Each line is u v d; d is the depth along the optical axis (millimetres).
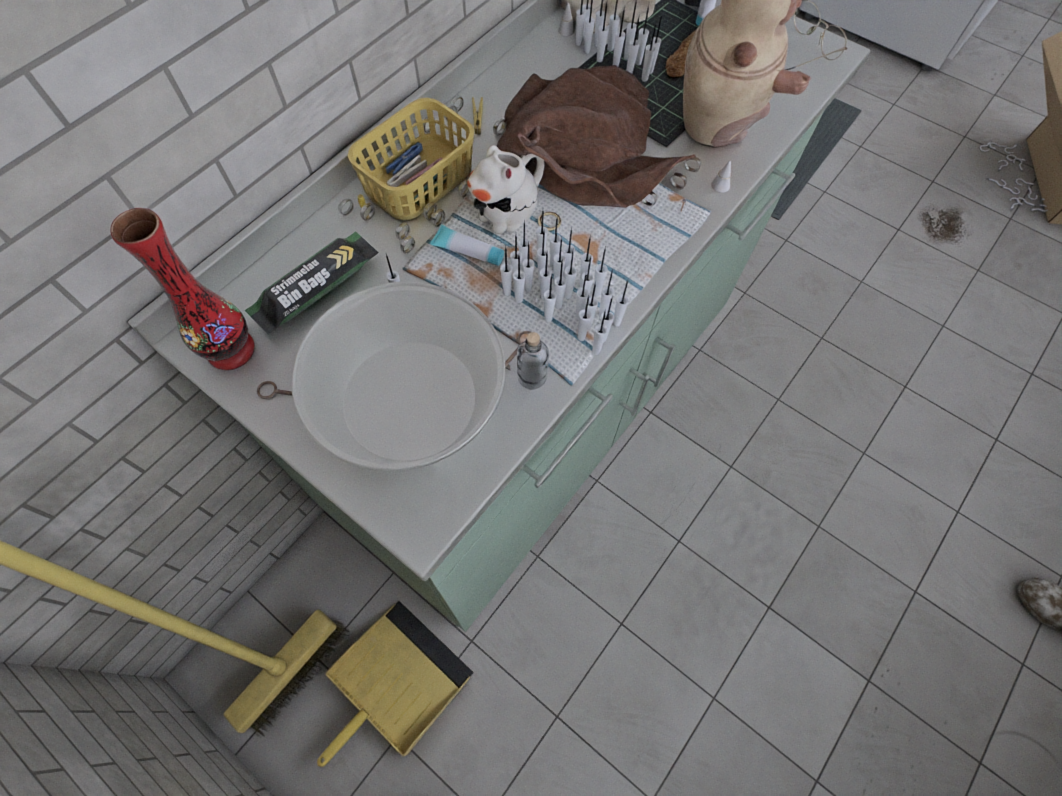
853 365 1843
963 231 2047
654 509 1664
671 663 1507
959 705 1468
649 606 1561
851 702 1470
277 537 1543
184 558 1277
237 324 816
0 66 587
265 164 879
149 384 941
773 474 1704
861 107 2286
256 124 832
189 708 1461
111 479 992
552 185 974
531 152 882
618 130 1016
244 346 865
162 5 663
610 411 1292
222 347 811
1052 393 1802
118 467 989
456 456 814
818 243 2031
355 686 1486
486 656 1514
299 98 862
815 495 1679
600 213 981
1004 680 1490
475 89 1100
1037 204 2091
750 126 1007
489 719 1458
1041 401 1792
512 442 822
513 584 1585
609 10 1166
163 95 716
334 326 816
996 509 1661
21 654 1062
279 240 959
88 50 634
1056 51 1875
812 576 1590
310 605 1566
